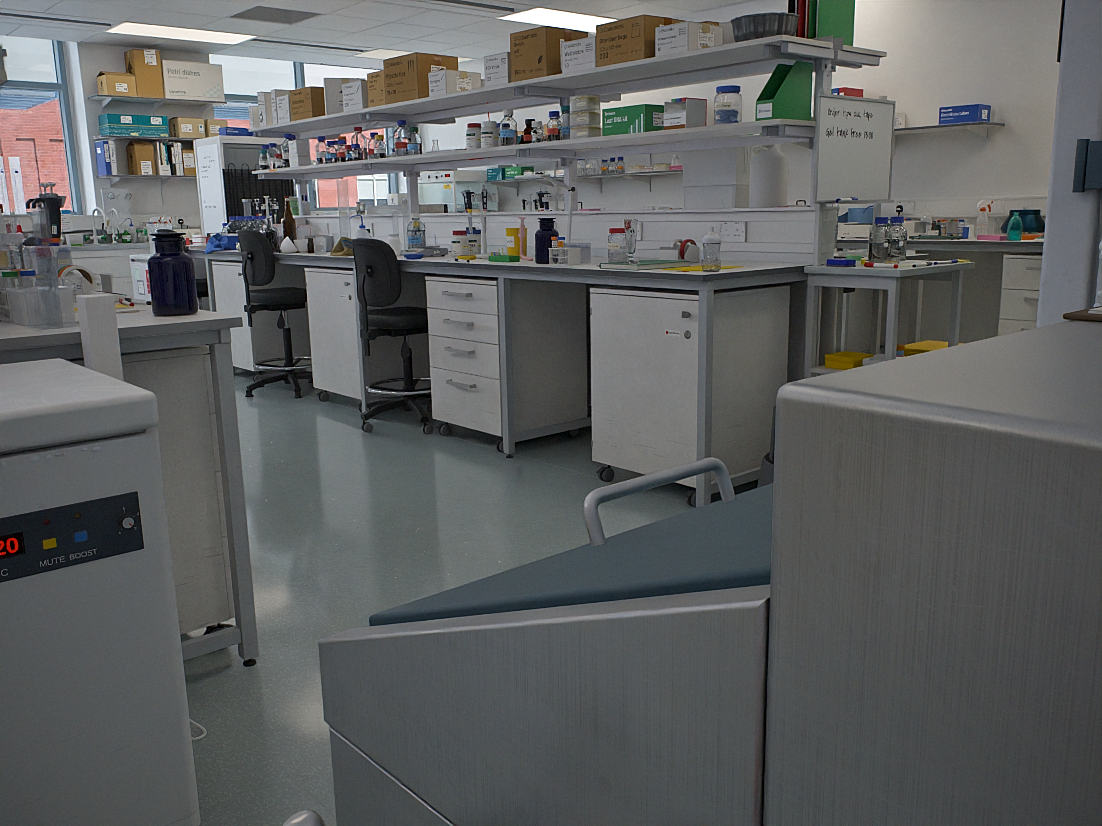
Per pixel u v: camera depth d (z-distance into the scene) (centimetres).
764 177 428.1
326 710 64.5
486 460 445.0
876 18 675.0
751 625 35.0
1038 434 26.3
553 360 467.0
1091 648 26.0
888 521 30.1
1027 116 609.4
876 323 408.3
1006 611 27.7
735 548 47.5
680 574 43.1
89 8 729.4
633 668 40.3
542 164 962.8
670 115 398.5
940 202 654.6
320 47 924.2
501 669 47.8
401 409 563.6
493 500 383.6
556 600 49.1
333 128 669.0
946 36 640.1
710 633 36.7
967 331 658.4
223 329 228.0
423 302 566.6
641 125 411.8
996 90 621.3
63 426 147.8
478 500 384.0
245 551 240.7
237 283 653.4
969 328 657.1
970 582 28.4
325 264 551.4
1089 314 47.3
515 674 47.0
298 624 271.4
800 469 32.3
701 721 37.8
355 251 500.3
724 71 413.5
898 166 679.6
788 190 751.0
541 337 459.7
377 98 562.6
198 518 244.4
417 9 756.9
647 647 39.5
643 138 418.1
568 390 476.5
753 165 431.0
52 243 205.3
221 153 766.0
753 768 36.1
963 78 635.9
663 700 39.2
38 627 150.1
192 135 916.9
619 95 504.3
